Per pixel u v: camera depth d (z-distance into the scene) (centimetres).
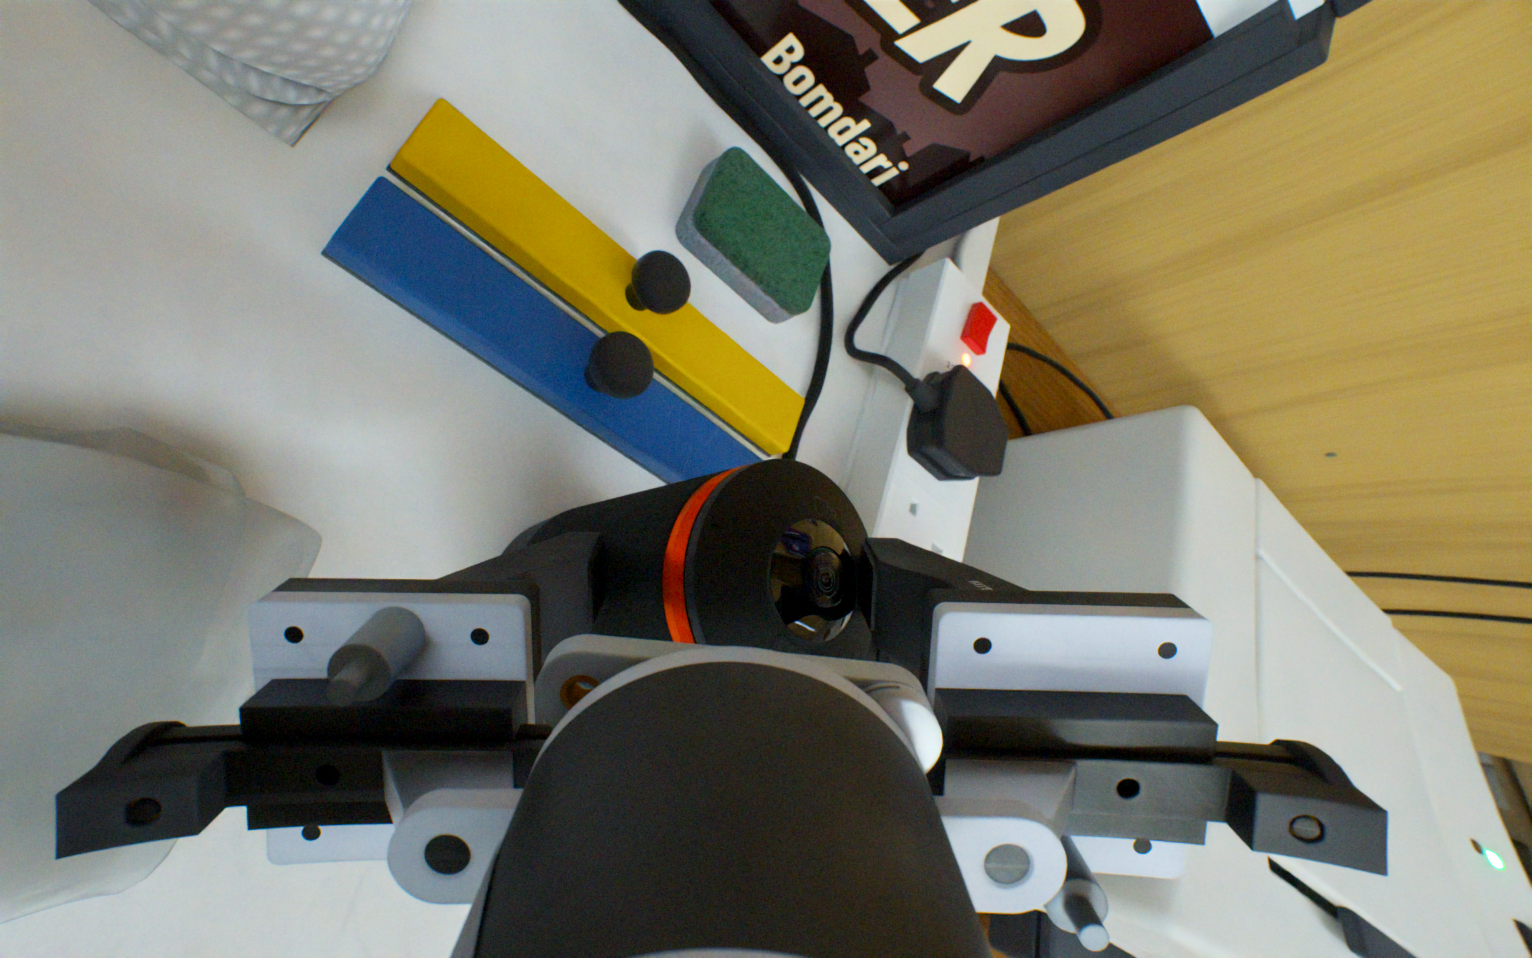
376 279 25.3
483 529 27.0
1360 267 53.1
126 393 21.6
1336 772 11.9
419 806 10.3
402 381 26.1
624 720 8.9
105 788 11.3
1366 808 11.4
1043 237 58.2
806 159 39.9
